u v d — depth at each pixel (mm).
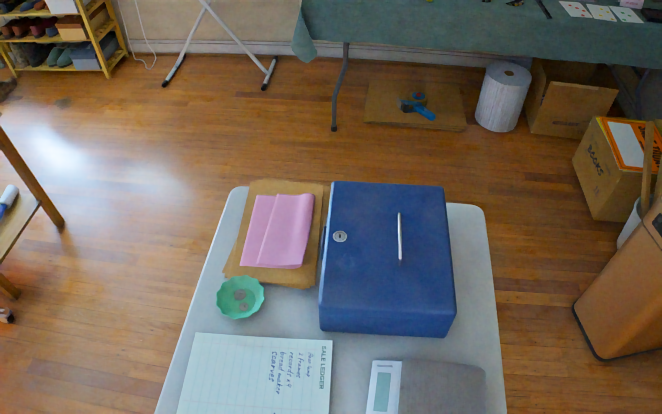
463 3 1761
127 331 1593
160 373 1485
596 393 1388
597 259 1758
